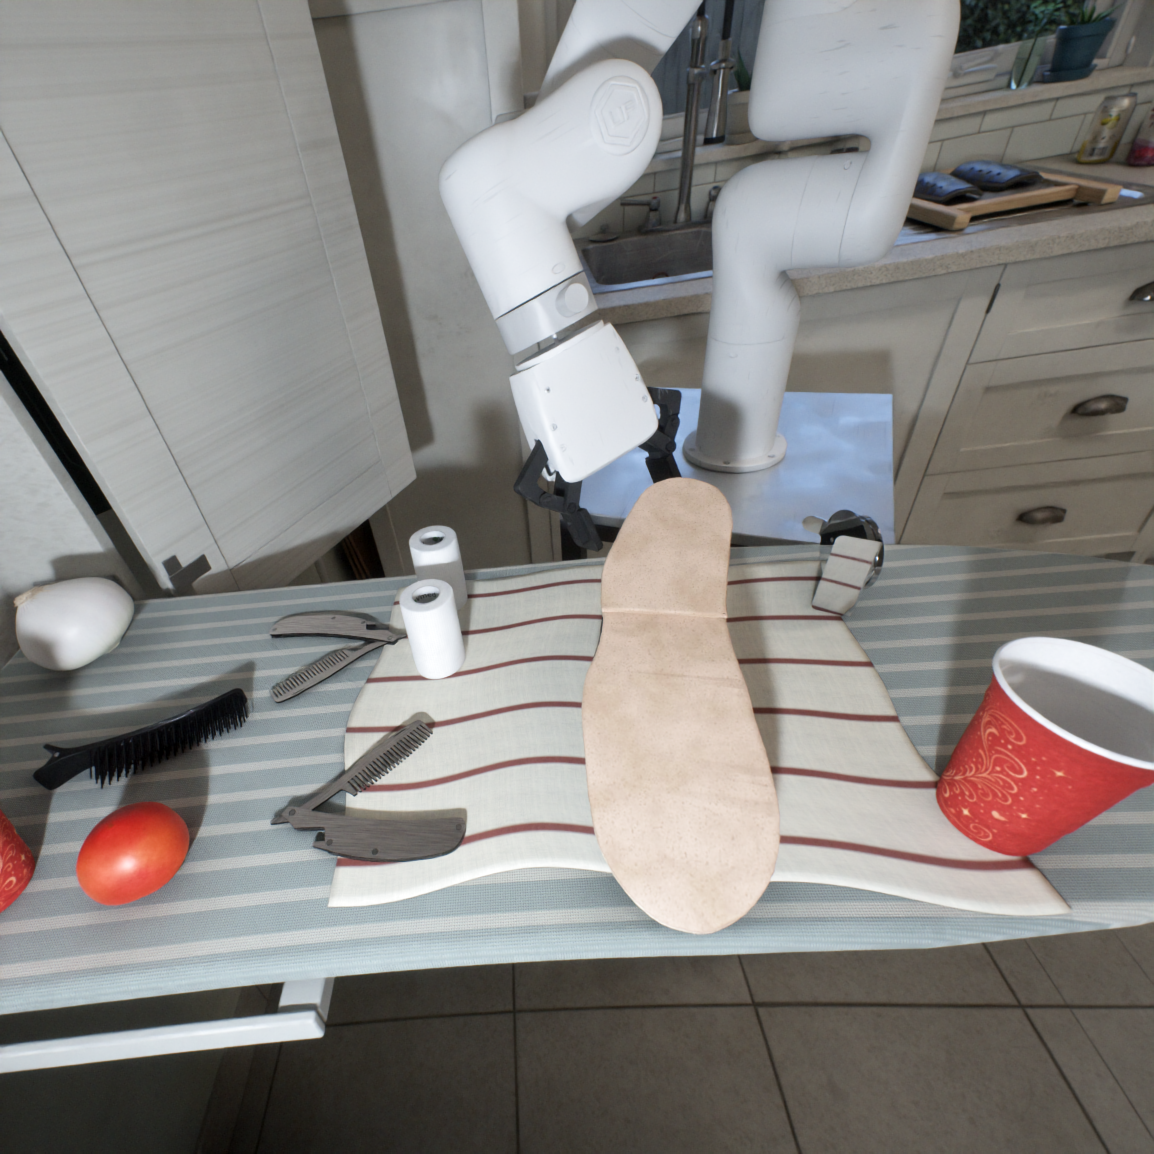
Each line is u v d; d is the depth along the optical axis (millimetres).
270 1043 1153
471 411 1473
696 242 1718
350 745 484
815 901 371
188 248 649
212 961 382
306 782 467
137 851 394
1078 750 313
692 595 431
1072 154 1721
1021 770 341
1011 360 1425
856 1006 1107
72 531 650
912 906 366
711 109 1413
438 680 530
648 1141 1004
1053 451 1559
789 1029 1090
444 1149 1022
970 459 1566
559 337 1366
